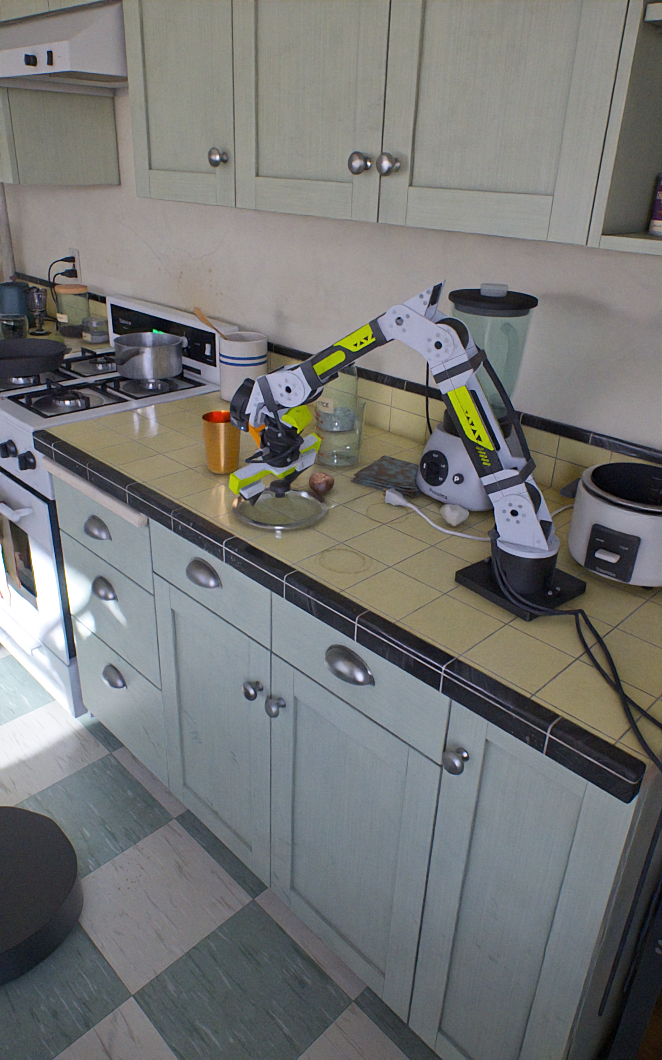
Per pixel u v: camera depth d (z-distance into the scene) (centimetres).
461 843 107.3
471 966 115.1
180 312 216.2
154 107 155.2
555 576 113.8
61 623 193.3
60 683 207.2
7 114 201.1
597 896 91.7
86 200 246.7
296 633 121.9
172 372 201.7
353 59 116.8
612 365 135.2
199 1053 135.8
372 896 129.5
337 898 138.2
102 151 222.2
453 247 151.9
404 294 164.1
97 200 241.9
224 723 150.5
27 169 209.0
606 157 93.2
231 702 145.9
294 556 119.8
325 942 144.6
